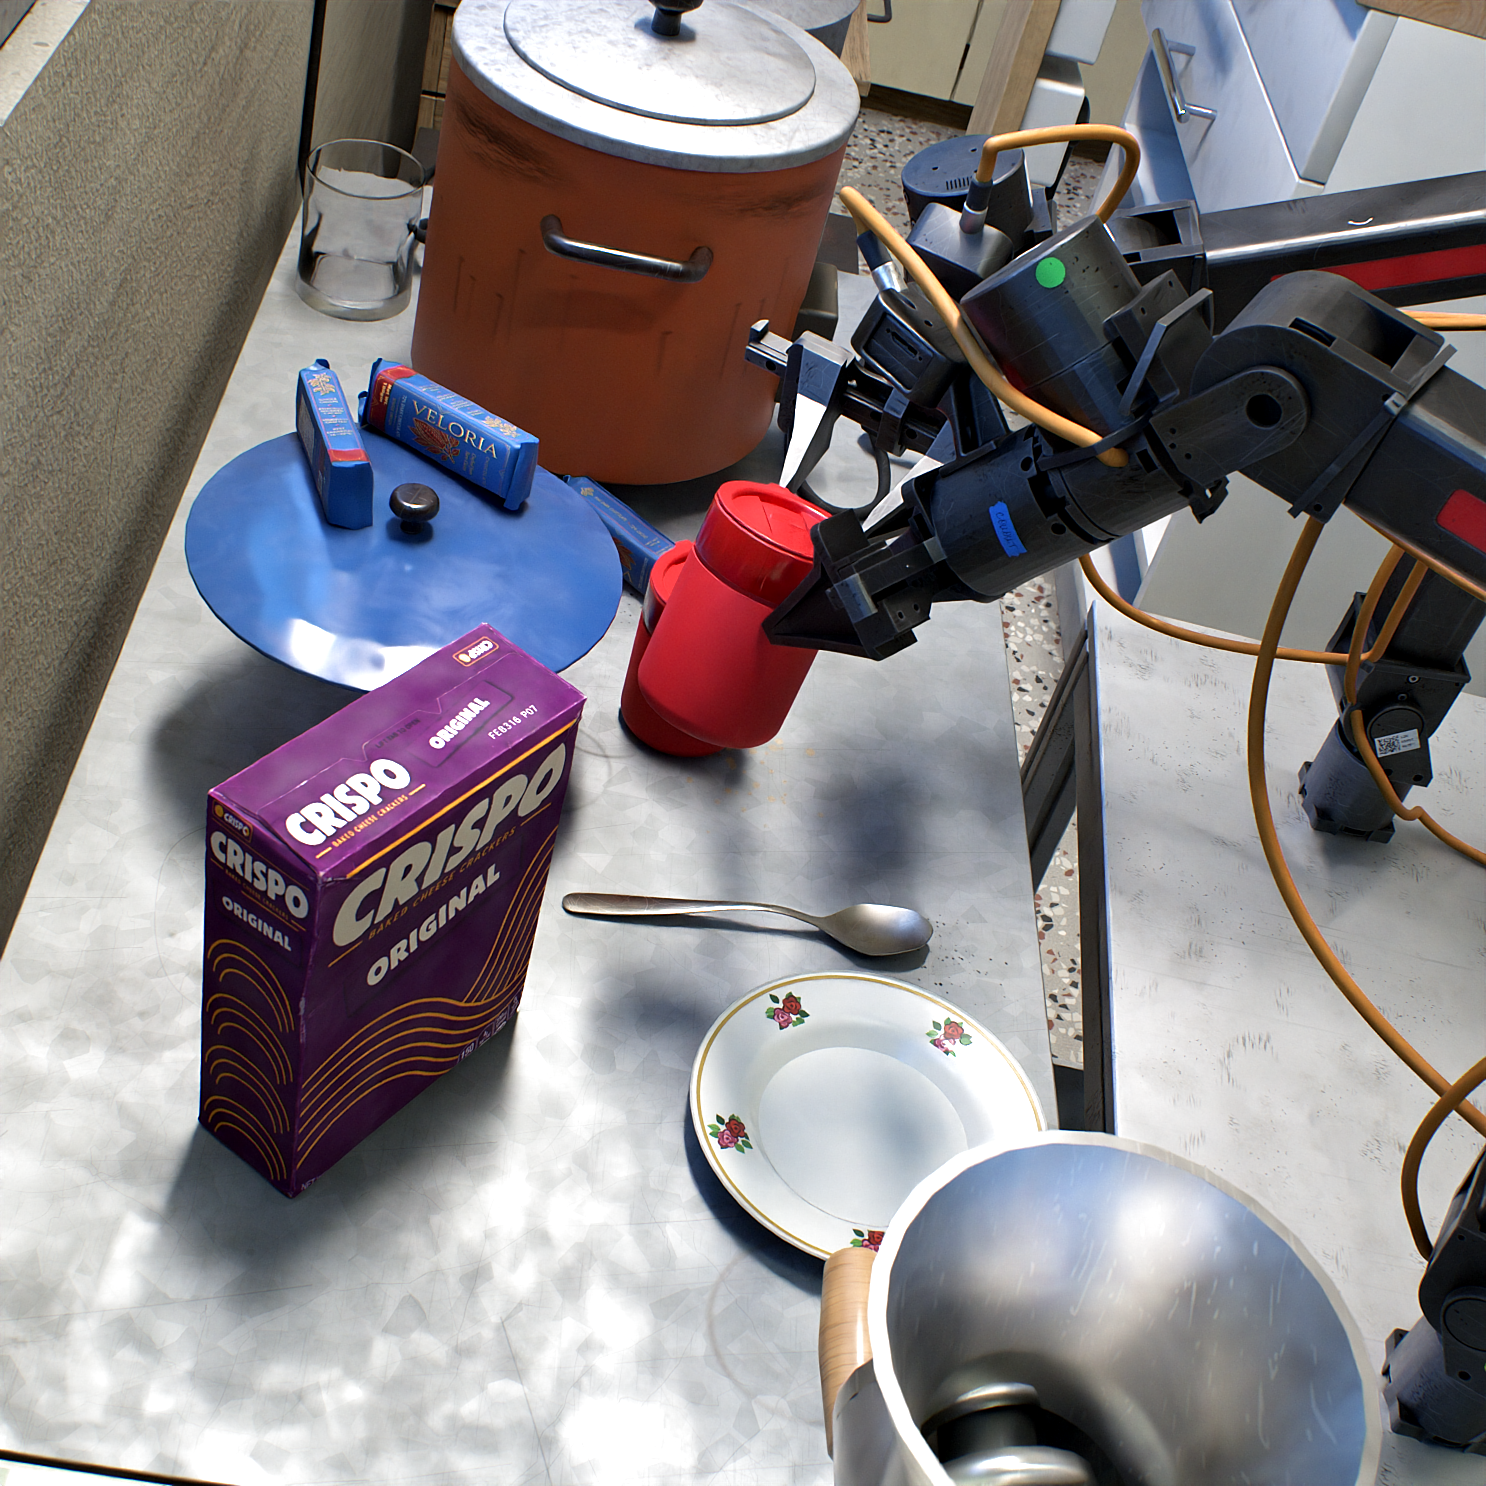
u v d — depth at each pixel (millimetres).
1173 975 1128
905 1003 1023
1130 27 3193
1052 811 1463
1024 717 2246
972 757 1208
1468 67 1609
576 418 1240
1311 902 1200
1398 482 702
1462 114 1637
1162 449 752
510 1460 816
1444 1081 836
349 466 983
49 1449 774
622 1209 918
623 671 1195
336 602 967
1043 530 786
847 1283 725
